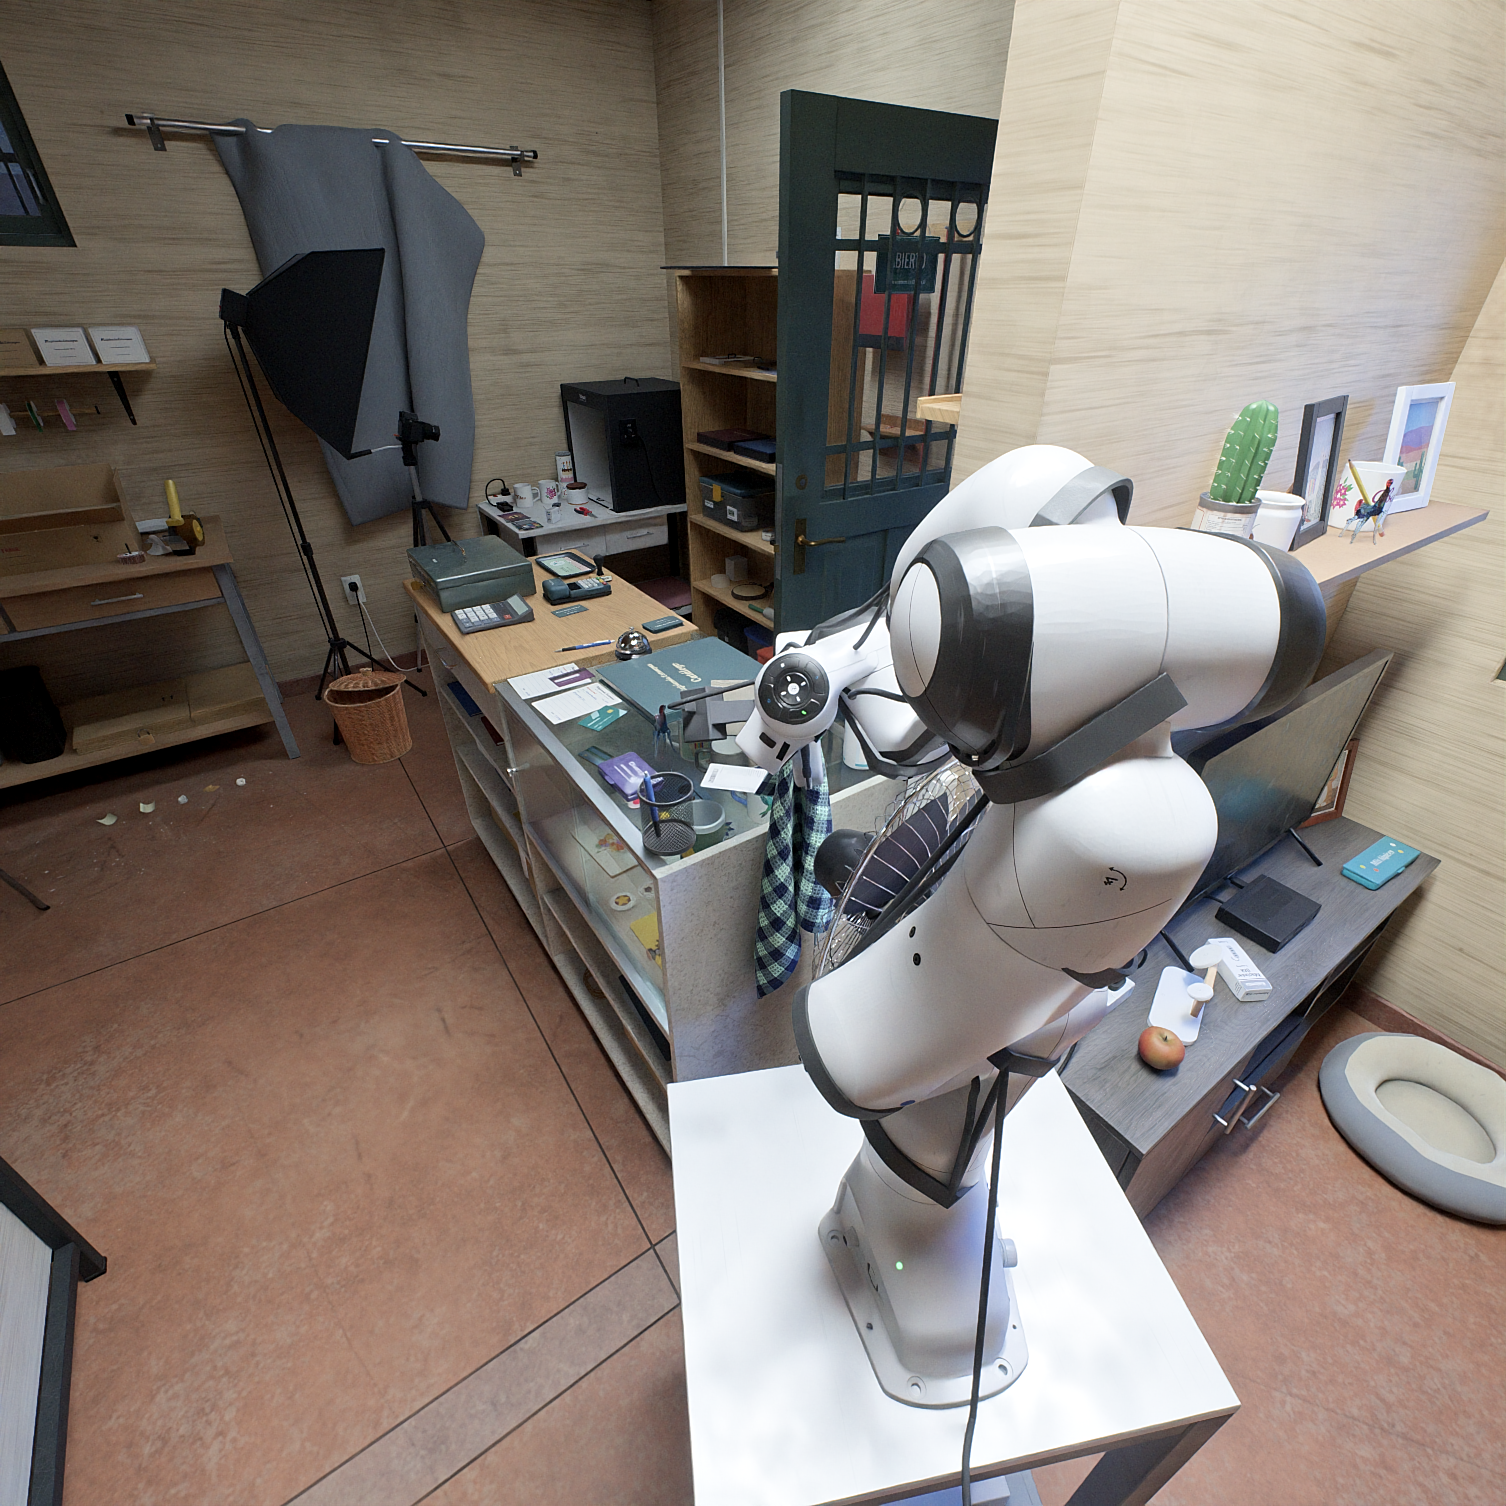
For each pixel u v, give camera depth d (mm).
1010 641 333
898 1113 622
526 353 3432
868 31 2316
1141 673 345
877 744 745
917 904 936
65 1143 1699
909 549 519
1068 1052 1242
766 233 2964
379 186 2846
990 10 1996
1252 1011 1352
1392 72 934
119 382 2700
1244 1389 1328
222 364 2849
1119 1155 1175
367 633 3583
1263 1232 1547
